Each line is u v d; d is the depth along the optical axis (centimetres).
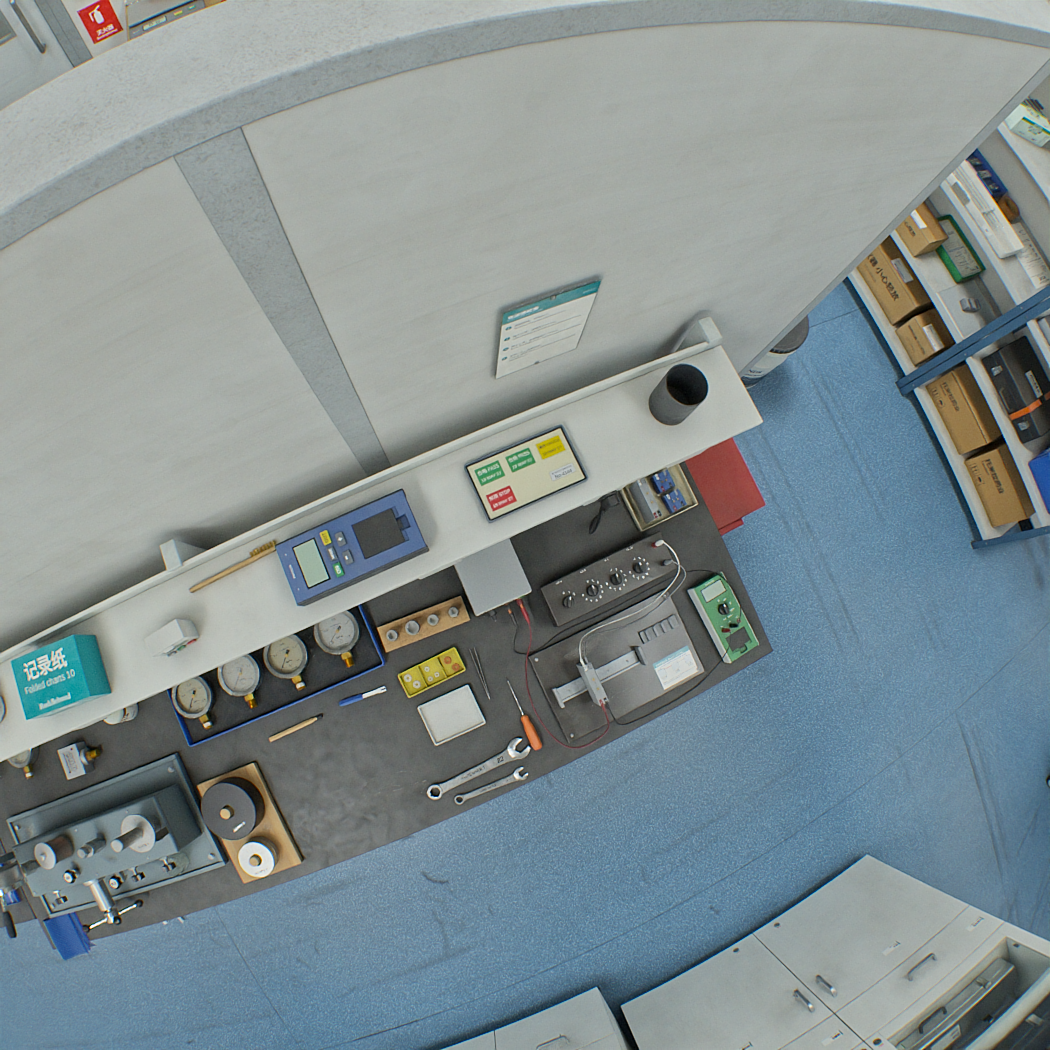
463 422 110.8
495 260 62.6
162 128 27.9
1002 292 213.1
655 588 142.1
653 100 45.7
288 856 120.6
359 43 29.8
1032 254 179.7
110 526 77.3
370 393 80.8
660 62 41.0
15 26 138.5
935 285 214.3
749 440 244.4
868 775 221.5
